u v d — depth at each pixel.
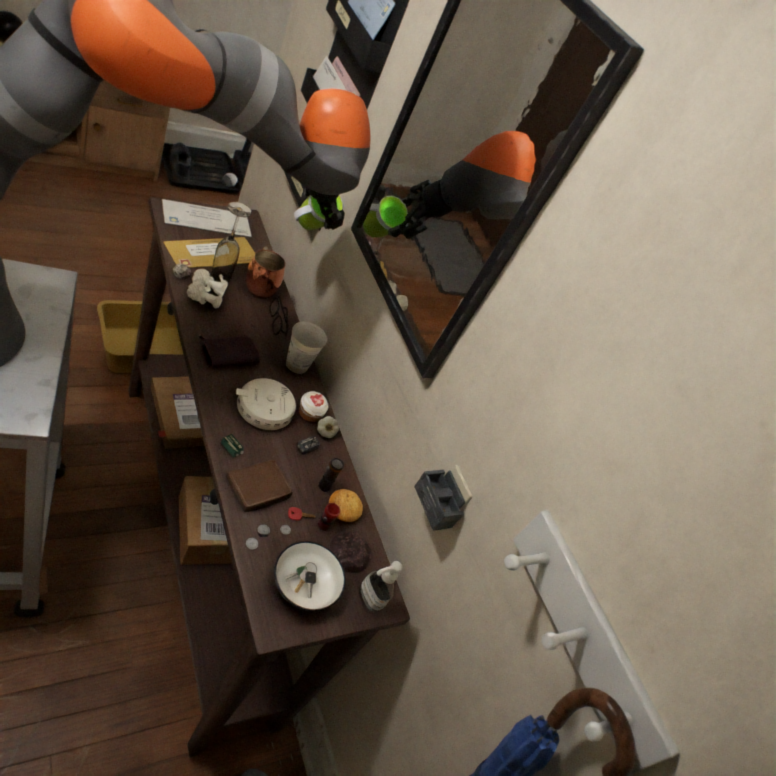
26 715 1.650
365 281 1.549
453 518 1.226
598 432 0.962
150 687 1.799
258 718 1.855
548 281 1.042
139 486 2.169
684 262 0.837
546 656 1.062
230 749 1.778
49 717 1.666
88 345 2.456
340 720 1.708
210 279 1.684
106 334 2.360
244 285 1.776
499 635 1.160
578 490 0.997
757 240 0.757
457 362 1.249
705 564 0.821
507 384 1.129
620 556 0.932
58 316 1.440
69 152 3.004
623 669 0.909
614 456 0.938
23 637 1.758
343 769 1.698
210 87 0.958
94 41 0.853
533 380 1.075
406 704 1.429
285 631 1.206
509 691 1.140
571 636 0.943
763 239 0.751
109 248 2.828
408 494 1.406
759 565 0.763
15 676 1.694
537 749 0.973
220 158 3.601
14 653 1.726
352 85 1.573
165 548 2.068
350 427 1.628
